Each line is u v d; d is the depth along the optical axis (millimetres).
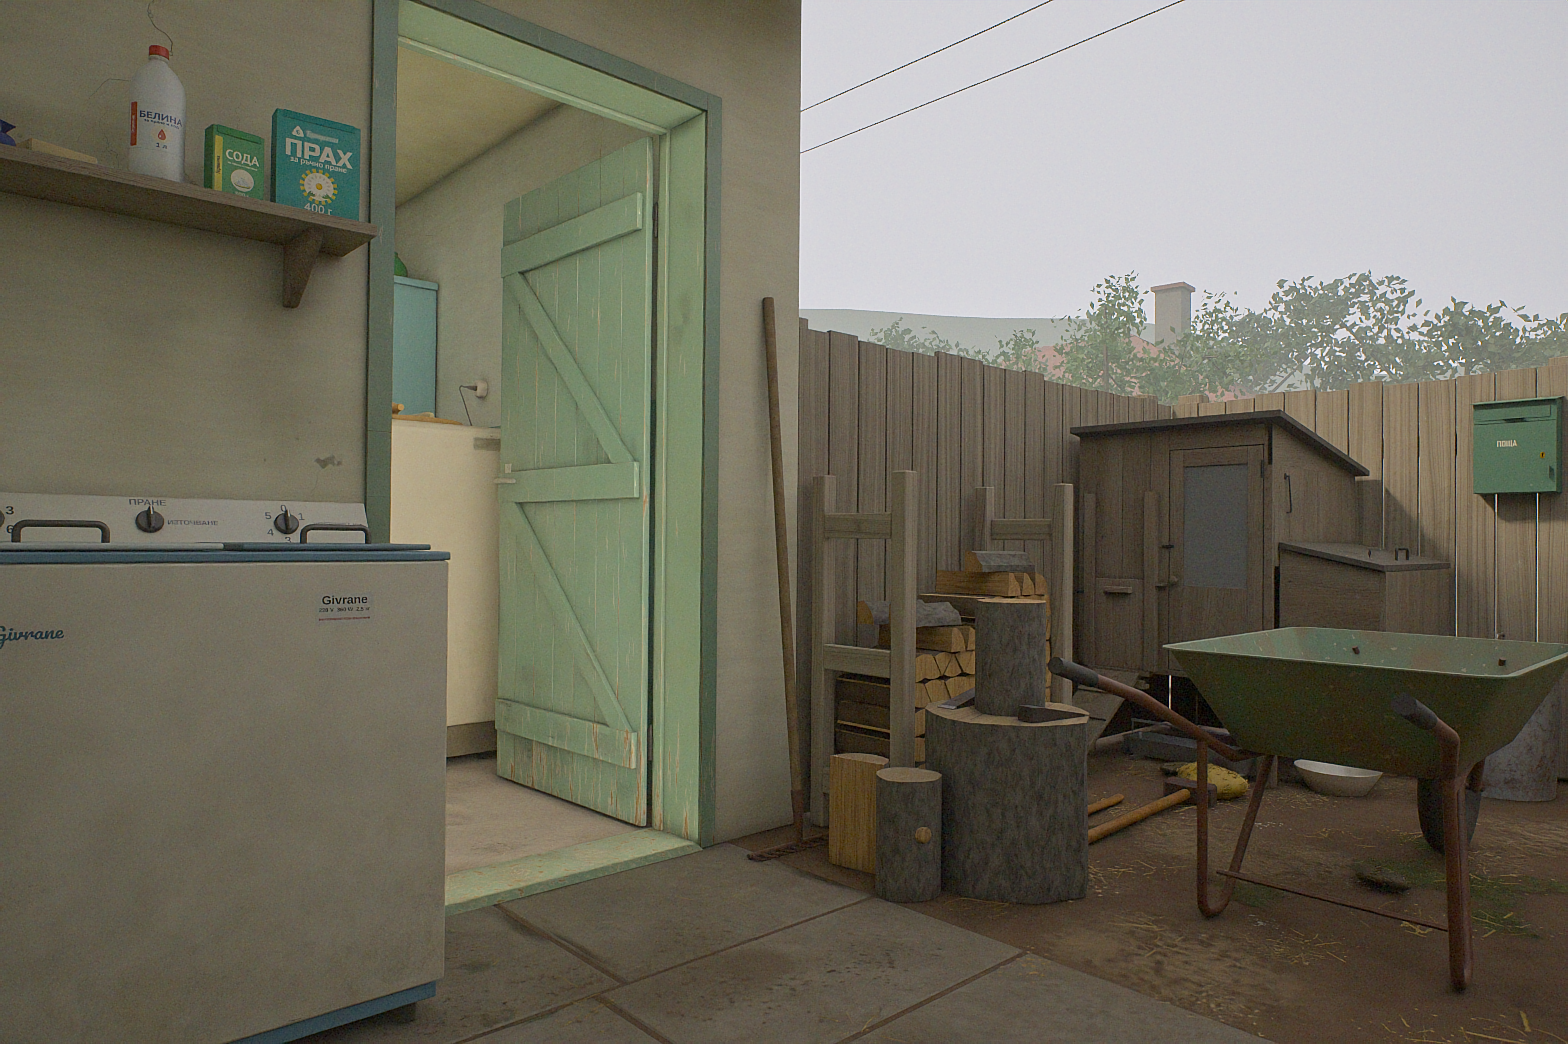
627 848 2542
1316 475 3534
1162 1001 1749
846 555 2975
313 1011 1508
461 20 2153
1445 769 1709
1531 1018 1690
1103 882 2363
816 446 2890
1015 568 3052
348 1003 1544
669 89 2517
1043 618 2357
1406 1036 1627
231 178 1709
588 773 2922
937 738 2349
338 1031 1609
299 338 1927
